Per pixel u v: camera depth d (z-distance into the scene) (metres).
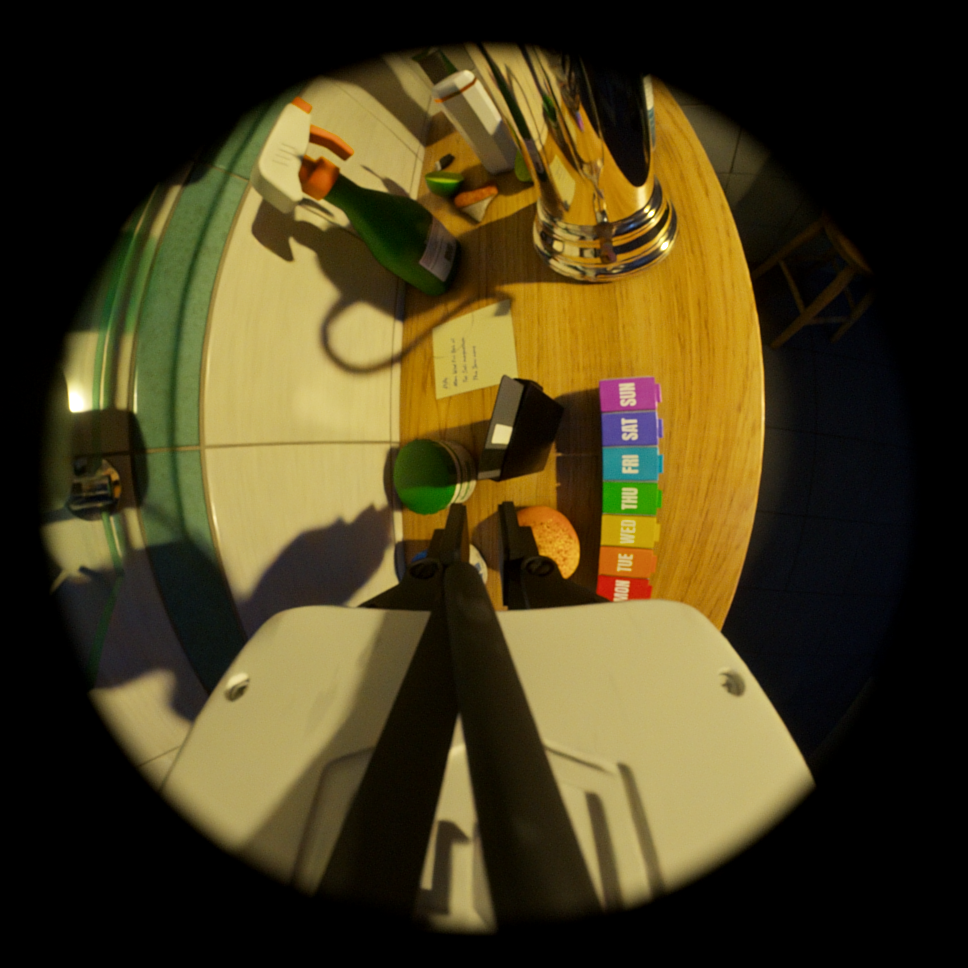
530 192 0.185
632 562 0.179
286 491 0.200
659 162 0.115
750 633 0.662
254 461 0.172
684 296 0.147
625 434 0.171
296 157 0.076
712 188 0.102
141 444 0.093
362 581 0.283
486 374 0.245
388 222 0.157
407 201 0.158
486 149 0.156
